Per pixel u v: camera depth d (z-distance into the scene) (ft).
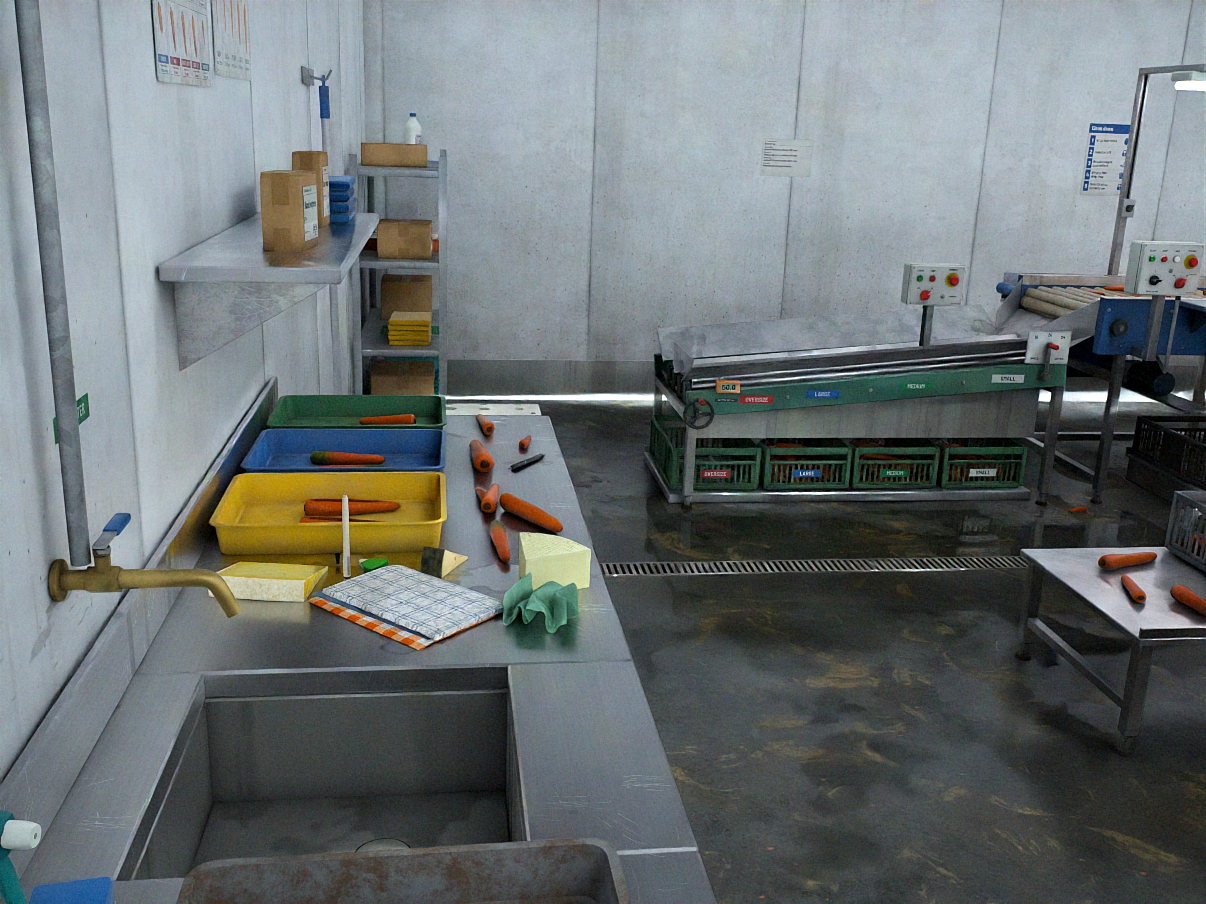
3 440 3.730
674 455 16.555
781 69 21.368
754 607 13.147
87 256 4.610
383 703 5.244
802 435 16.763
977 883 8.445
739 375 16.760
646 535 15.312
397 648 5.384
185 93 6.355
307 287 6.076
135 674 5.054
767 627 12.634
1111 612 10.403
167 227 5.936
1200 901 8.338
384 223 16.966
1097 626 12.982
